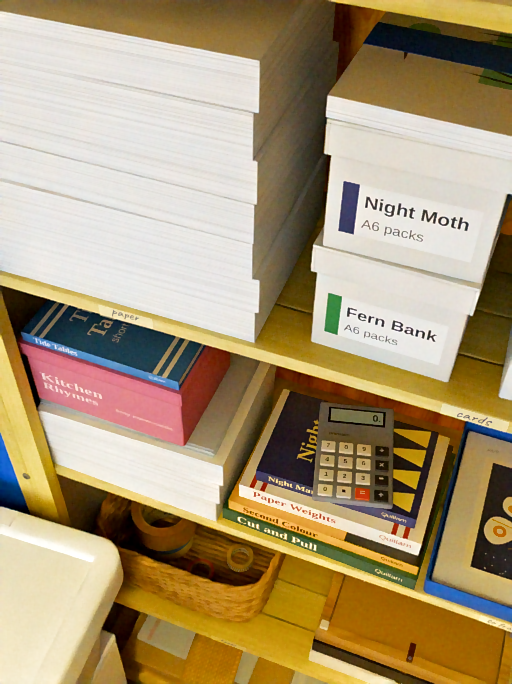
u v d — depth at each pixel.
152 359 0.896
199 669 1.554
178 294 0.770
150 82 0.610
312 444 1.020
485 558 0.999
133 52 0.596
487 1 0.480
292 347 0.776
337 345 0.771
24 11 0.612
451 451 1.074
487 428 1.122
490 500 1.056
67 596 1.037
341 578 1.258
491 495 1.061
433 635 1.203
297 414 1.052
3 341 0.889
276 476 0.987
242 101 0.593
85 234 0.752
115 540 1.363
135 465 1.024
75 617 1.009
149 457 0.999
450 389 0.743
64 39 0.610
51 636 1.002
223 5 0.623
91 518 1.429
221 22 0.604
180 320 0.796
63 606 1.028
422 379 0.751
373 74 0.607
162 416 0.930
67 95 0.646
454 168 0.589
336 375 0.760
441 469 1.022
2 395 0.972
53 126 0.679
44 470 1.072
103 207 0.720
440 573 0.985
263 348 0.775
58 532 1.089
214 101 0.602
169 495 1.045
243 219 0.671
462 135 0.566
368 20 0.807
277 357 0.772
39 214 0.756
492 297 0.827
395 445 1.020
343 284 0.714
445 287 0.667
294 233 0.802
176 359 0.896
